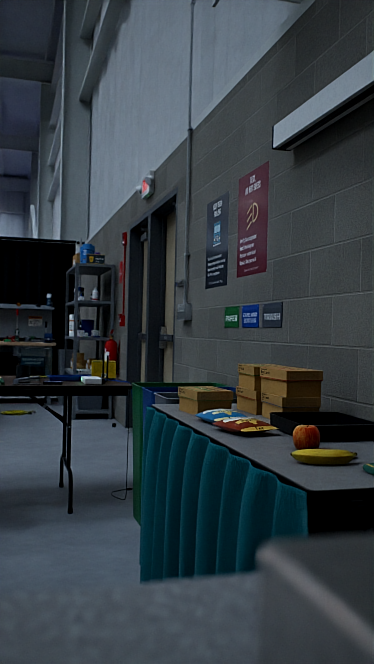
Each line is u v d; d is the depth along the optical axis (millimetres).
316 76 2694
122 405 7012
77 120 11652
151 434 2519
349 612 187
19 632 303
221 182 3879
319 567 221
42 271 9458
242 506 1534
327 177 2581
